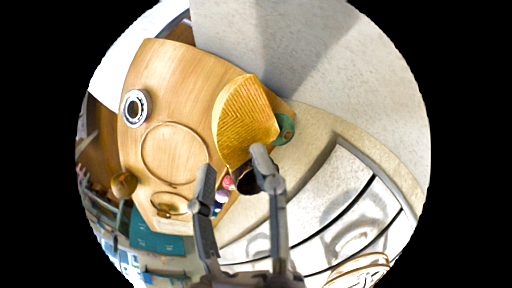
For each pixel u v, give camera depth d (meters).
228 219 0.424
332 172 0.158
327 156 0.188
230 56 0.179
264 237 0.230
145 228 0.668
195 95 0.151
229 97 0.096
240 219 0.358
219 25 0.063
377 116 0.063
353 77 0.056
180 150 0.196
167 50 0.071
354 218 0.095
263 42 0.091
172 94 0.129
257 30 0.067
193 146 0.206
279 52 0.102
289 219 0.198
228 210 0.427
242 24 0.059
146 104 0.097
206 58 0.118
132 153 0.131
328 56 0.057
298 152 0.250
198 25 0.058
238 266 0.254
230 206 0.410
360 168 0.114
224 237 0.415
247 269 0.218
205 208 0.061
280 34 0.062
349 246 0.074
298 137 0.260
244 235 0.314
